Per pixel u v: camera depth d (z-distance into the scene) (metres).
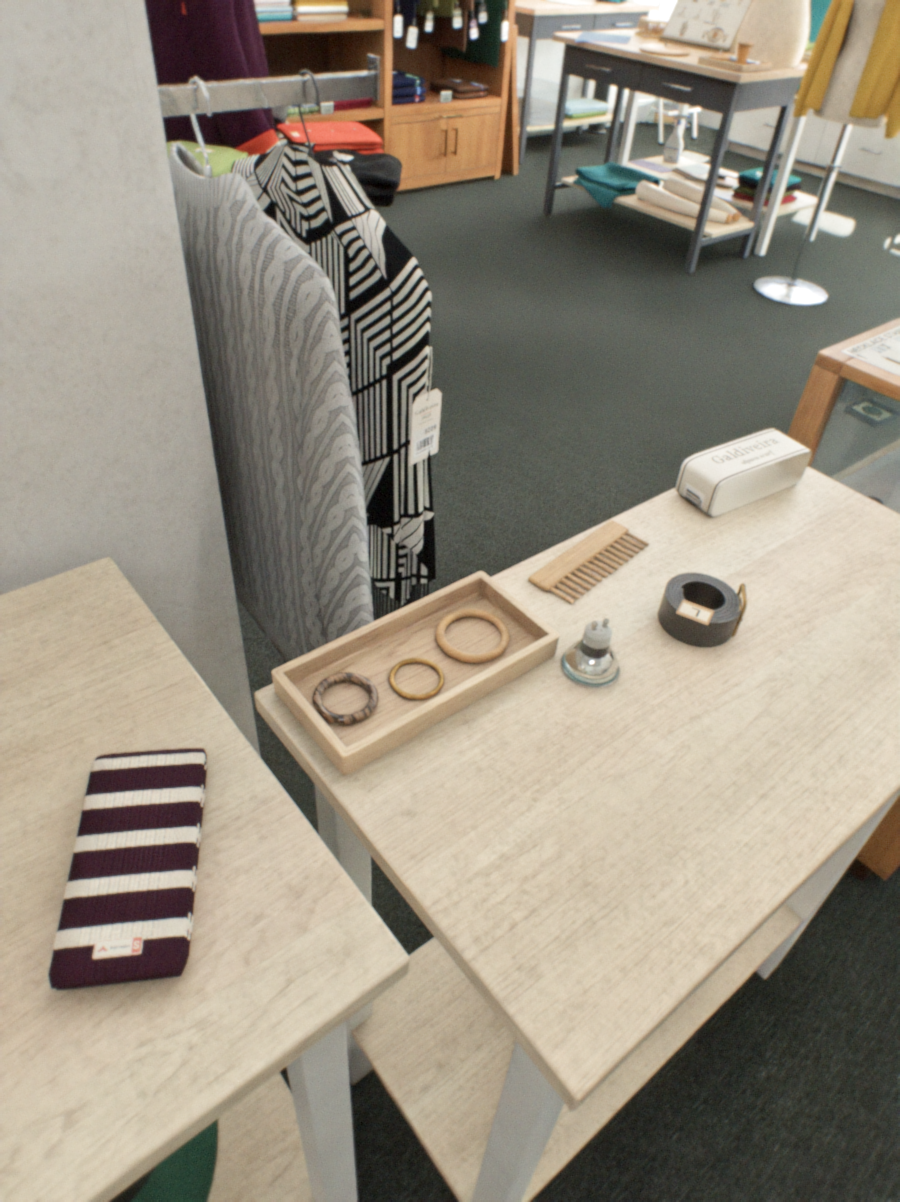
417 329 0.905
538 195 5.182
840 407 3.202
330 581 0.984
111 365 0.839
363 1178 1.222
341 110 4.579
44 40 0.659
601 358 3.419
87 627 0.800
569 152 6.075
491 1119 1.098
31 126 0.685
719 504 1.023
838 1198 1.236
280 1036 0.530
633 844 0.651
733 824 0.670
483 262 4.209
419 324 0.900
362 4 4.473
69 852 0.619
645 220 4.907
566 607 0.862
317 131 2.676
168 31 2.194
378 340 0.962
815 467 2.848
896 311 4.008
